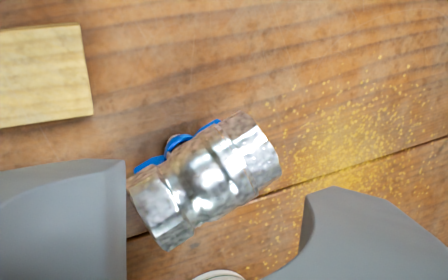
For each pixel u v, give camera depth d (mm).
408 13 261
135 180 175
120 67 204
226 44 221
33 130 200
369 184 308
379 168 306
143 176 175
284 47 236
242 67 230
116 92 208
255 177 173
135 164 228
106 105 209
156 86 215
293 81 247
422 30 271
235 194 172
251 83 236
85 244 87
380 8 251
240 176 169
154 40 206
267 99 245
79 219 84
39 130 201
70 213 81
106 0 190
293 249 304
